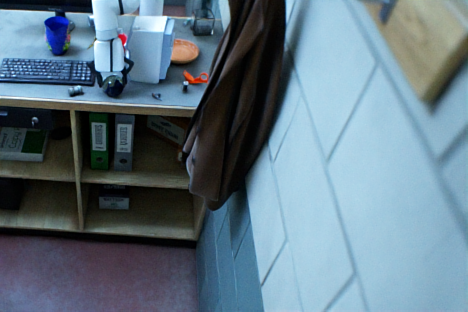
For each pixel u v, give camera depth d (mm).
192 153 1317
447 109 488
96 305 2117
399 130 581
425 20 503
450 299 463
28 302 2125
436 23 484
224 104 1144
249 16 982
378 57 649
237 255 1430
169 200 2389
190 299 2140
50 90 1658
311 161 882
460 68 473
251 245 1275
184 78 1711
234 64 1041
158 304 2122
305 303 863
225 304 1558
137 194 2415
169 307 2113
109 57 1538
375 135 642
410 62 527
